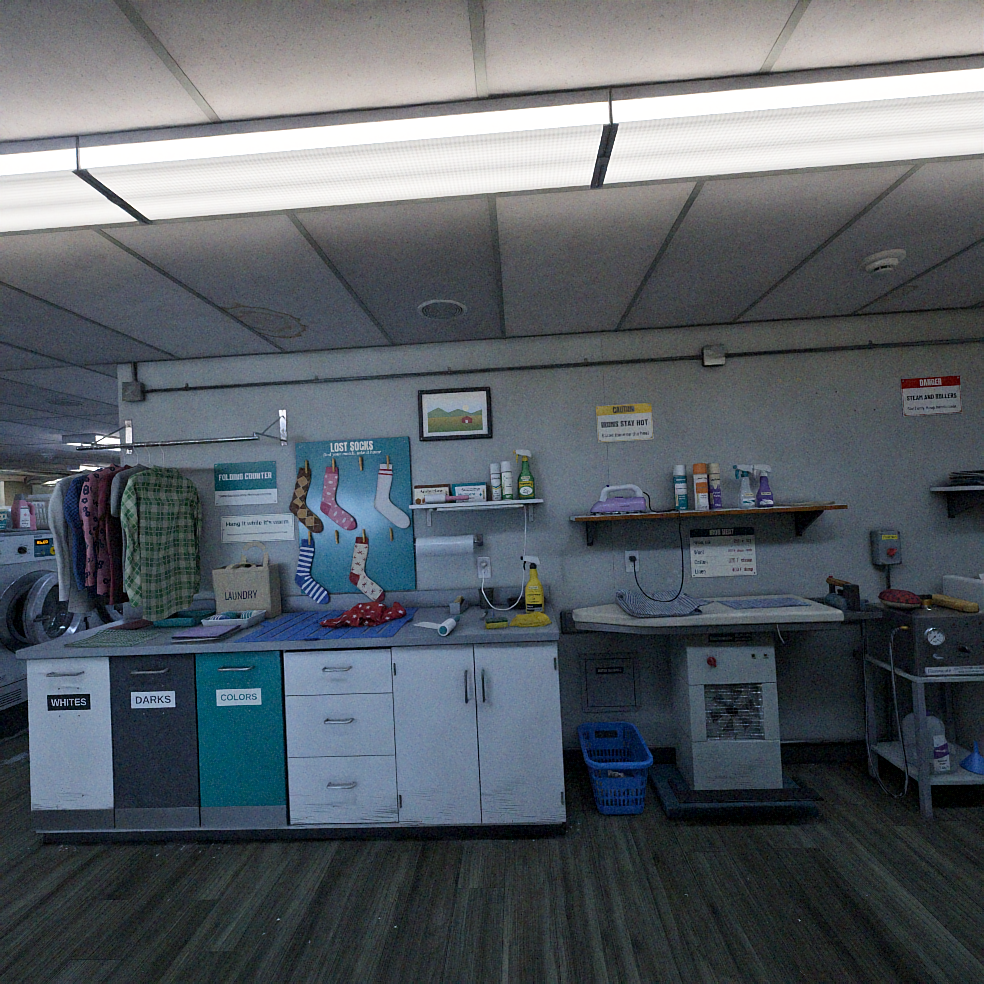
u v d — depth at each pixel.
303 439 2.690
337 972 1.509
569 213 1.514
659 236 1.676
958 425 2.519
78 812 2.118
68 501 2.186
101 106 1.041
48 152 1.122
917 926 1.569
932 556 2.514
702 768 2.218
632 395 2.605
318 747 2.072
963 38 0.981
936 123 1.100
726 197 1.473
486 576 2.621
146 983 1.504
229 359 2.719
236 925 1.701
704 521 2.575
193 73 0.977
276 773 2.079
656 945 1.548
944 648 2.094
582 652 2.594
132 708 2.115
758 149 1.155
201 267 1.732
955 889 1.704
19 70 0.950
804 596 2.543
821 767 2.487
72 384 3.109
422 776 2.046
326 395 2.688
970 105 1.052
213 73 0.979
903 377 2.537
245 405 2.710
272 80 1.001
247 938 1.647
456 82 1.027
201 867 1.992
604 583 2.595
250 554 2.694
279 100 1.050
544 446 2.623
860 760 2.512
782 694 2.539
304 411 2.693
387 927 1.663
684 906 1.689
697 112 1.051
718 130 1.089
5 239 1.508
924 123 1.098
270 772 2.080
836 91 1.036
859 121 1.082
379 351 2.677
